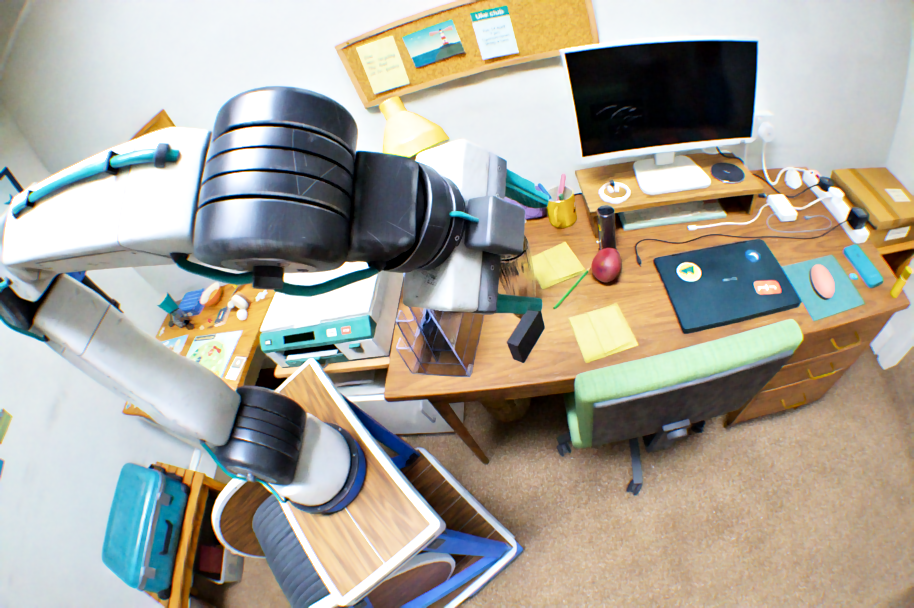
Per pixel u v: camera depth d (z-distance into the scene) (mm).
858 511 692
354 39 747
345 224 164
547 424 1414
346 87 868
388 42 759
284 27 714
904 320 787
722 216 836
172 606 838
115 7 519
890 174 692
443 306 227
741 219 821
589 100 720
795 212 736
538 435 1397
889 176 690
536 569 1072
